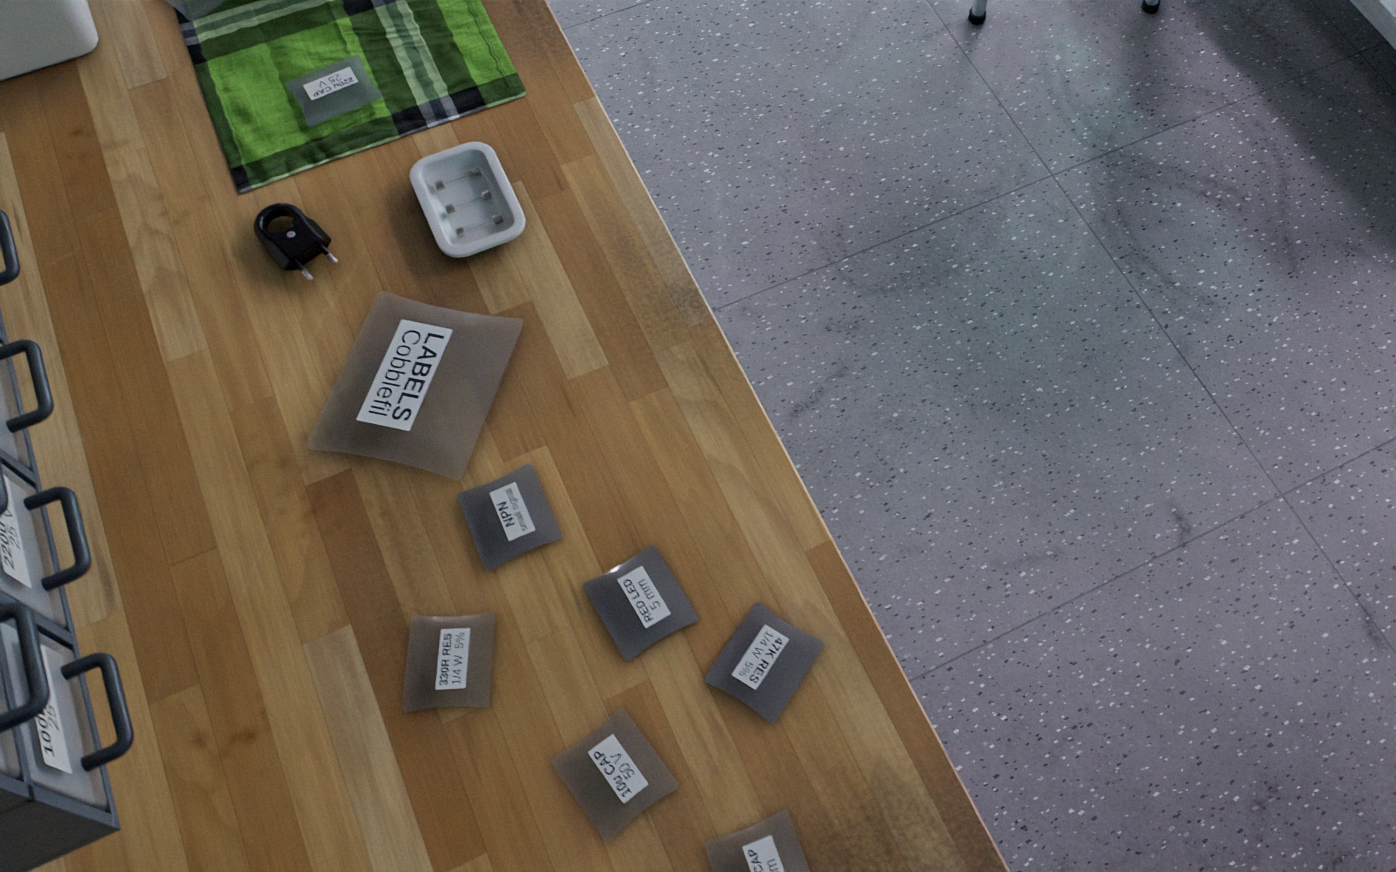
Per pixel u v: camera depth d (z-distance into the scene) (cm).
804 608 76.8
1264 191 206.2
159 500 78.4
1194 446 183.2
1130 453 182.2
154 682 73.0
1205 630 169.9
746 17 219.9
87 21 93.4
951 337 190.3
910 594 170.6
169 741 71.5
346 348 84.1
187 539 77.3
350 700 73.0
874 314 191.7
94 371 82.5
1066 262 197.8
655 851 69.7
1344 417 186.5
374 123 93.1
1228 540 176.3
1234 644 169.1
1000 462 180.7
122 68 94.8
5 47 91.1
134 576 76.0
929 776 72.3
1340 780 161.0
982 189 204.0
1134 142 210.0
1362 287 197.8
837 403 184.2
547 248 88.6
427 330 83.1
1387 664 168.6
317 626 75.0
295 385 82.6
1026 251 198.5
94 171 90.2
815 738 73.1
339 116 93.3
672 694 73.9
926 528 175.3
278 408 81.8
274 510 78.4
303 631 74.8
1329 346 192.3
